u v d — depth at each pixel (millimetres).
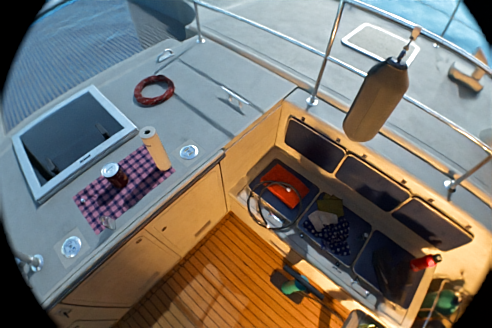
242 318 1502
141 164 1084
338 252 1332
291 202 1461
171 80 1403
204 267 1686
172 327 1443
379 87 856
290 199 1472
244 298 1578
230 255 1745
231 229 1860
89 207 946
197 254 1737
